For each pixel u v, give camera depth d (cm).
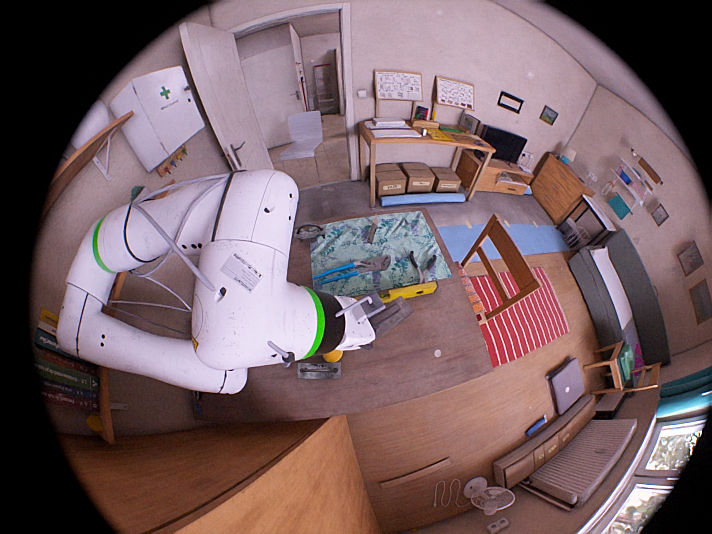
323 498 36.0
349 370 59.0
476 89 100.3
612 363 87.6
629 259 99.9
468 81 92.5
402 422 116.6
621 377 75.3
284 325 17.7
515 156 161.8
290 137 258.3
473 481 94.0
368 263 72.2
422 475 99.6
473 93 102.7
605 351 120.9
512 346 135.8
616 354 86.4
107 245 8.6
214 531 5.7
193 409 48.7
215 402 51.4
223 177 13.3
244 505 13.0
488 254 170.9
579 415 92.7
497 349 135.1
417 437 112.3
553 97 75.0
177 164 46.2
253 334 14.7
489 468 99.2
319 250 75.5
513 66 58.3
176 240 13.4
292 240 77.8
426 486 96.8
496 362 131.0
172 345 25.3
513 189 203.5
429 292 68.7
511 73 68.2
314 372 54.6
